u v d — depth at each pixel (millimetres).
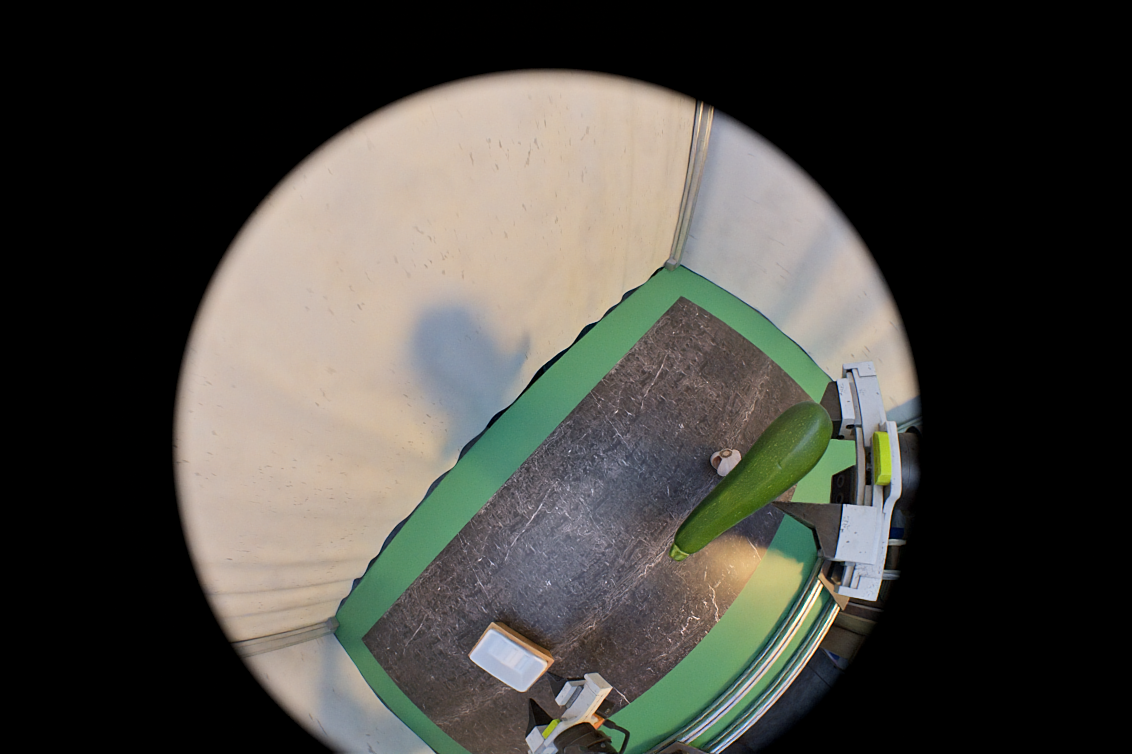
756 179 168
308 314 114
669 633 296
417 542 409
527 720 266
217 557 83
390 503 358
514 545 384
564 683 205
